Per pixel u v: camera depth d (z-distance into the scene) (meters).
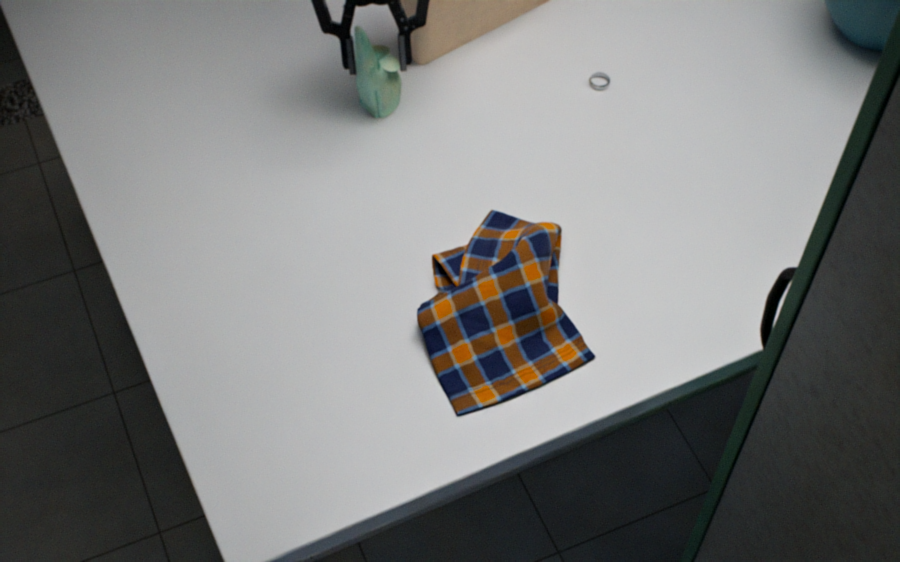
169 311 1.159
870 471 0.820
